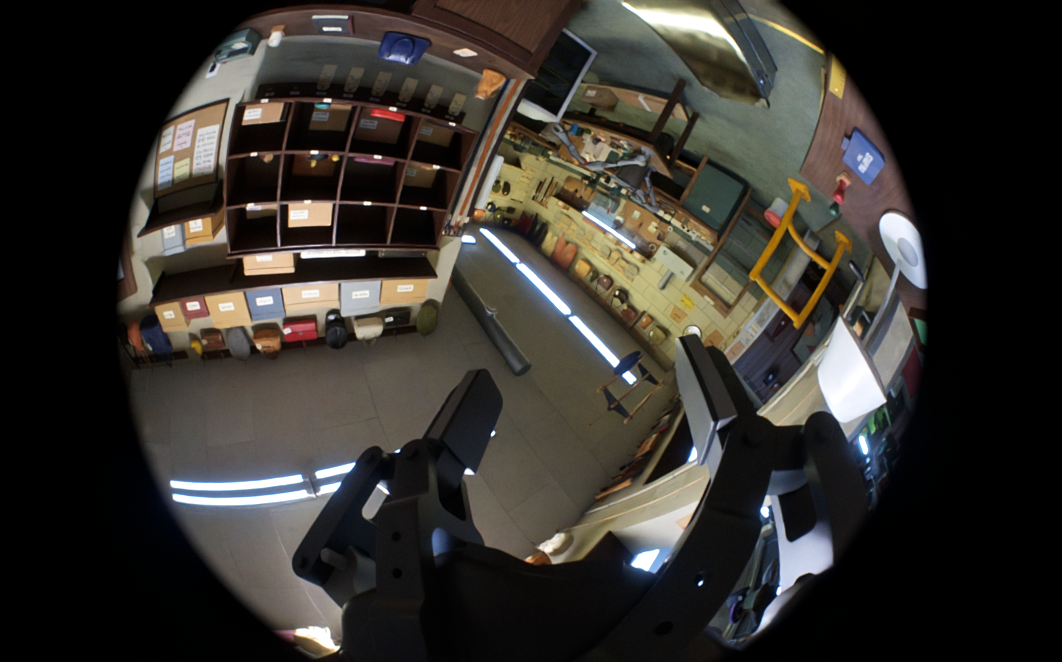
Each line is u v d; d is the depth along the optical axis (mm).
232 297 663
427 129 965
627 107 2218
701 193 2319
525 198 5137
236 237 587
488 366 2149
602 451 1871
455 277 2636
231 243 540
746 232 2345
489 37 540
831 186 168
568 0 457
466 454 74
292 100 384
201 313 516
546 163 4719
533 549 1049
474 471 75
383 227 1178
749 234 2317
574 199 4340
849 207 142
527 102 1478
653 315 3559
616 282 3979
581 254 4420
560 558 820
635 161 1527
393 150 1002
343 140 798
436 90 854
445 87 893
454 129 939
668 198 2666
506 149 4018
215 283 568
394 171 1035
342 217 1071
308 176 796
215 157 312
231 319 702
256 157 519
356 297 1237
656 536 651
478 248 4005
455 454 69
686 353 62
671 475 912
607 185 3836
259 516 436
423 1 300
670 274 3170
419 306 1895
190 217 286
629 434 2143
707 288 2895
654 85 1374
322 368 1381
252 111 286
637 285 3711
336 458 1011
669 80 1157
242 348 898
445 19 406
